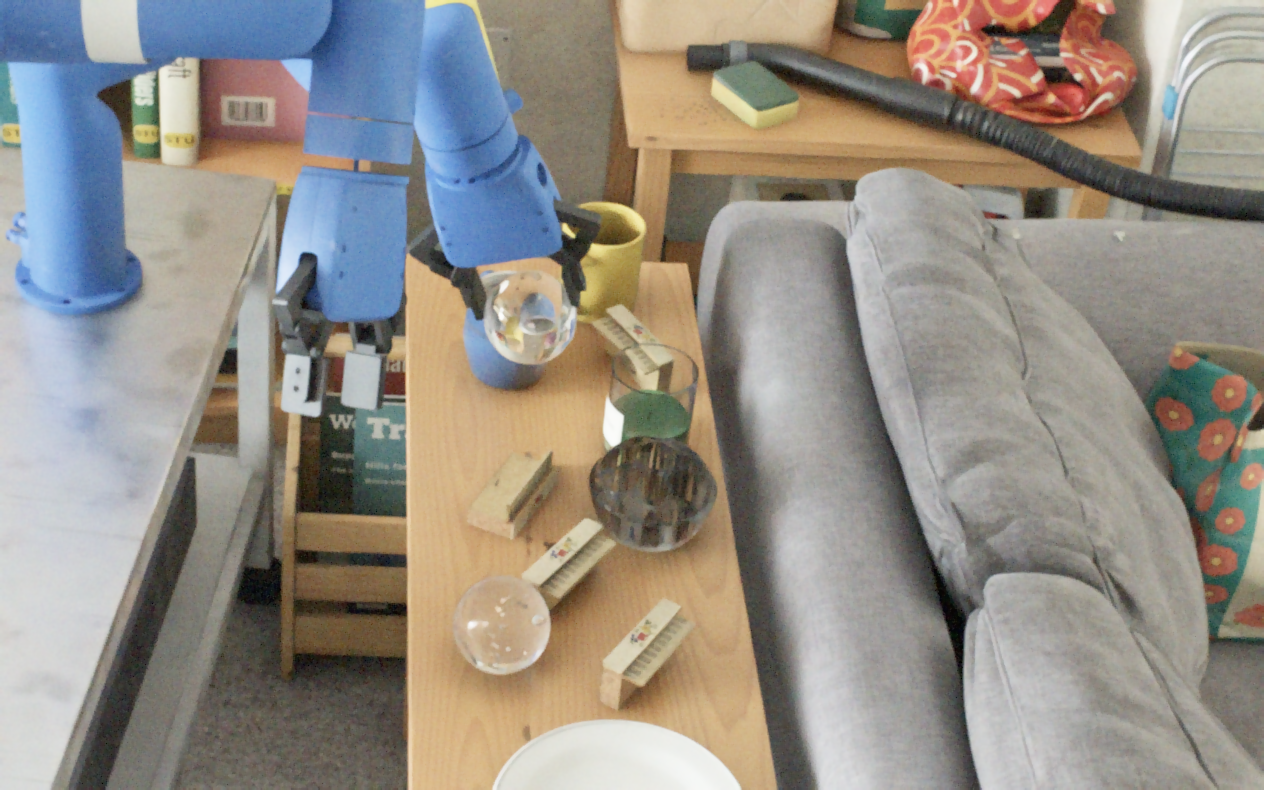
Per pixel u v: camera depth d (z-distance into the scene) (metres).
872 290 2.247
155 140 2.909
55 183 2.295
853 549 2.032
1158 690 1.832
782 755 2.046
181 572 2.643
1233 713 2.308
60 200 2.305
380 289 1.680
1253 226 2.677
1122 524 2.102
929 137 2.846
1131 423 2.311
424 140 1.890
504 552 2.081
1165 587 2.145
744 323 2.325
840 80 2.877
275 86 2.937
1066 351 2.253
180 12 1.539
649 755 1.884
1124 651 1.849
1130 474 2.203
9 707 1.934
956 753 1.858
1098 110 2.901
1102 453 2.186
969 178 2.898
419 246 1.997
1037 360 2.213
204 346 2.346
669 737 1.894
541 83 3.201
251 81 2.930
